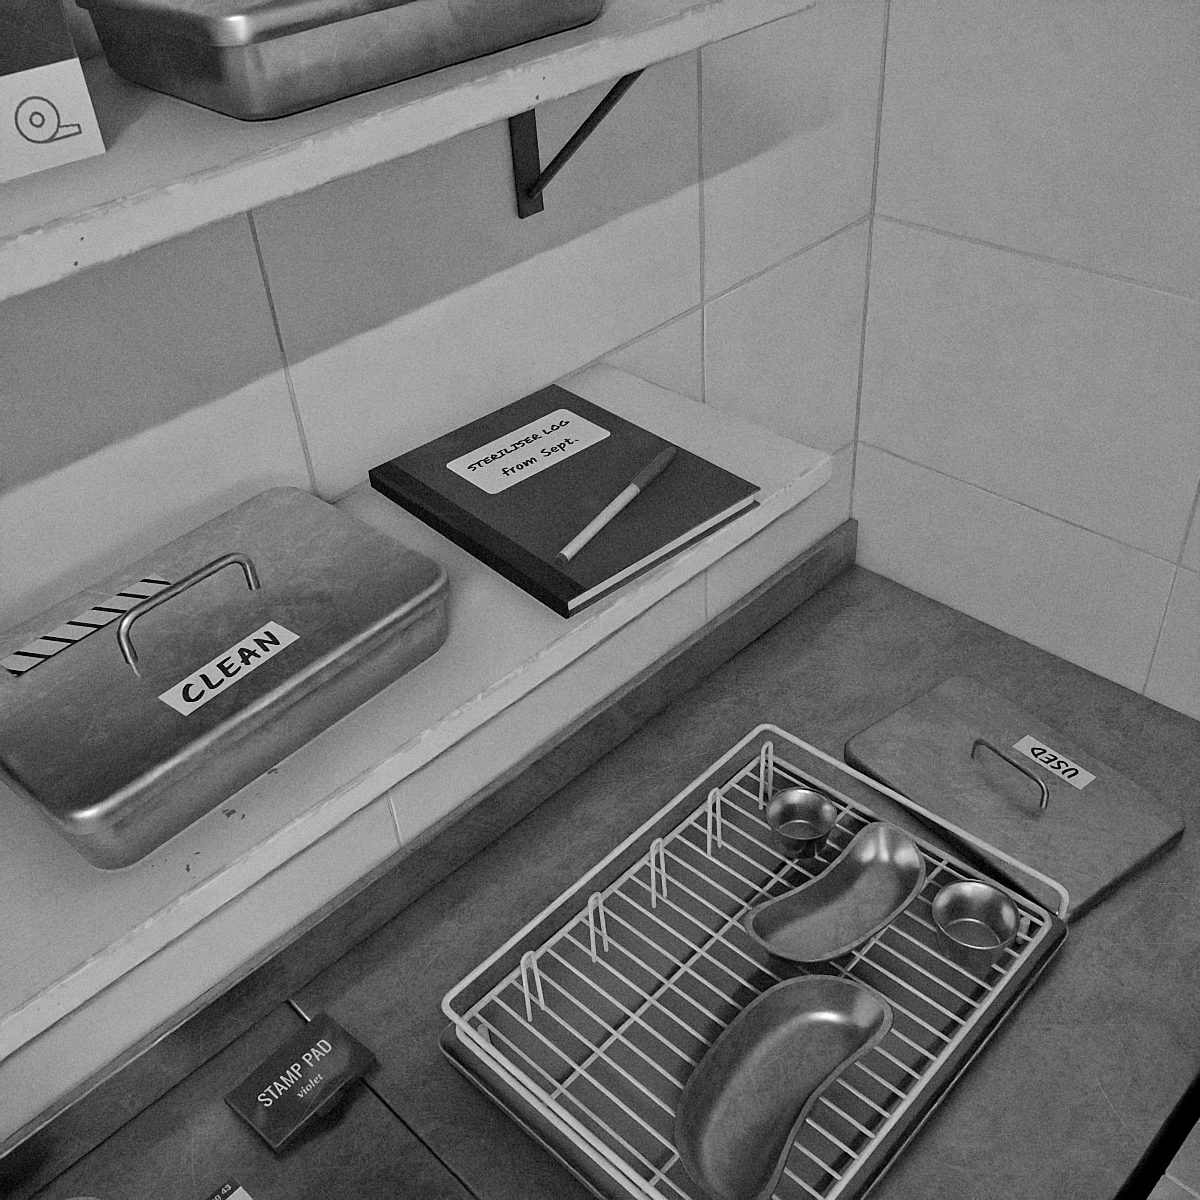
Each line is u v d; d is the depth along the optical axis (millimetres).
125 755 610
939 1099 914
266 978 1009
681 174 1002
